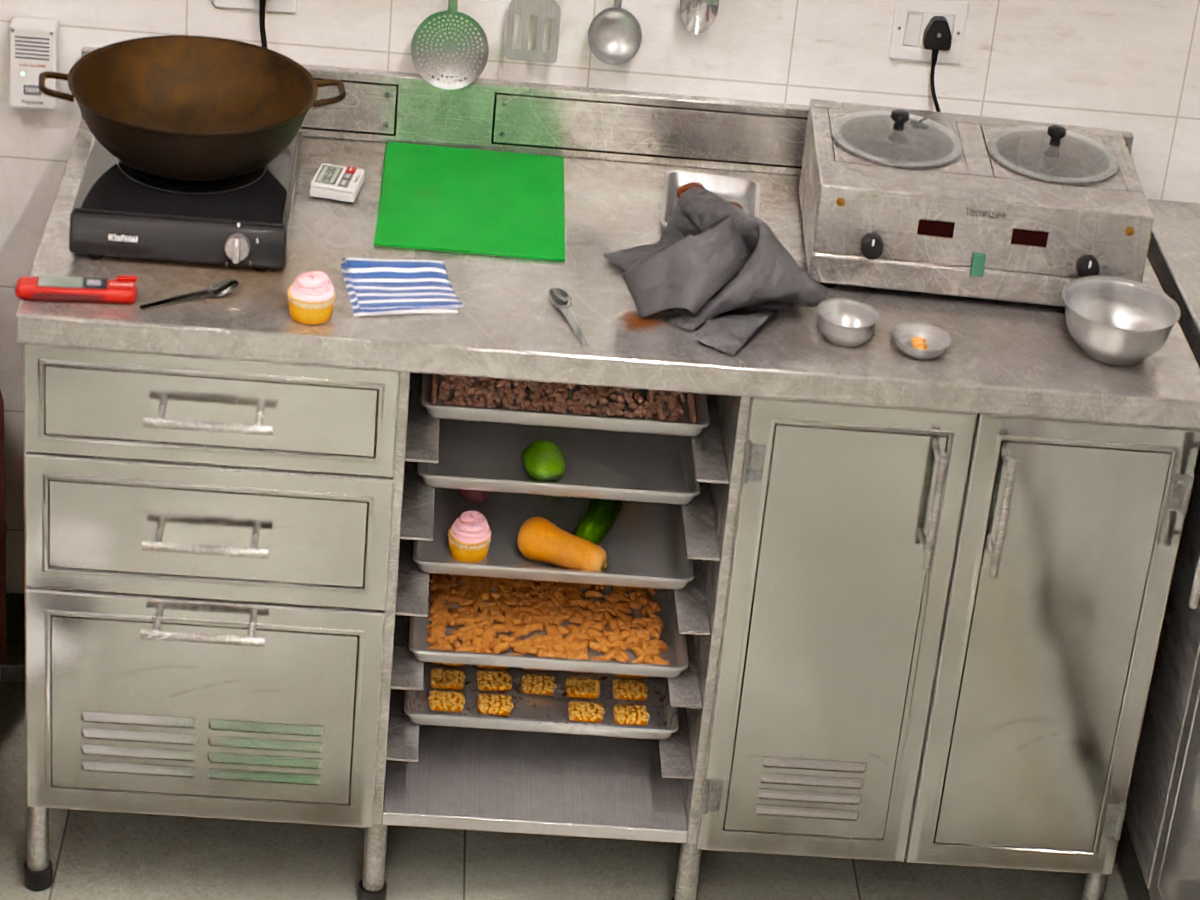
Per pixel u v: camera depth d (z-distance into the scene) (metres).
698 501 3.866
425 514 3.762
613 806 3.957
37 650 3.730
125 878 3.987
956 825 3.911
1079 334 3.650
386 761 3.997
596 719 3.976
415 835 4.142
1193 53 4.094
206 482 3.625
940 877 4.180
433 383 3.818
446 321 3.591
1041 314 3.788
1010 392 3.590
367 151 4.041
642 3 4.030
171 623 3.718
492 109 4.056
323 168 3.918
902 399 3.589
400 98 4.043
